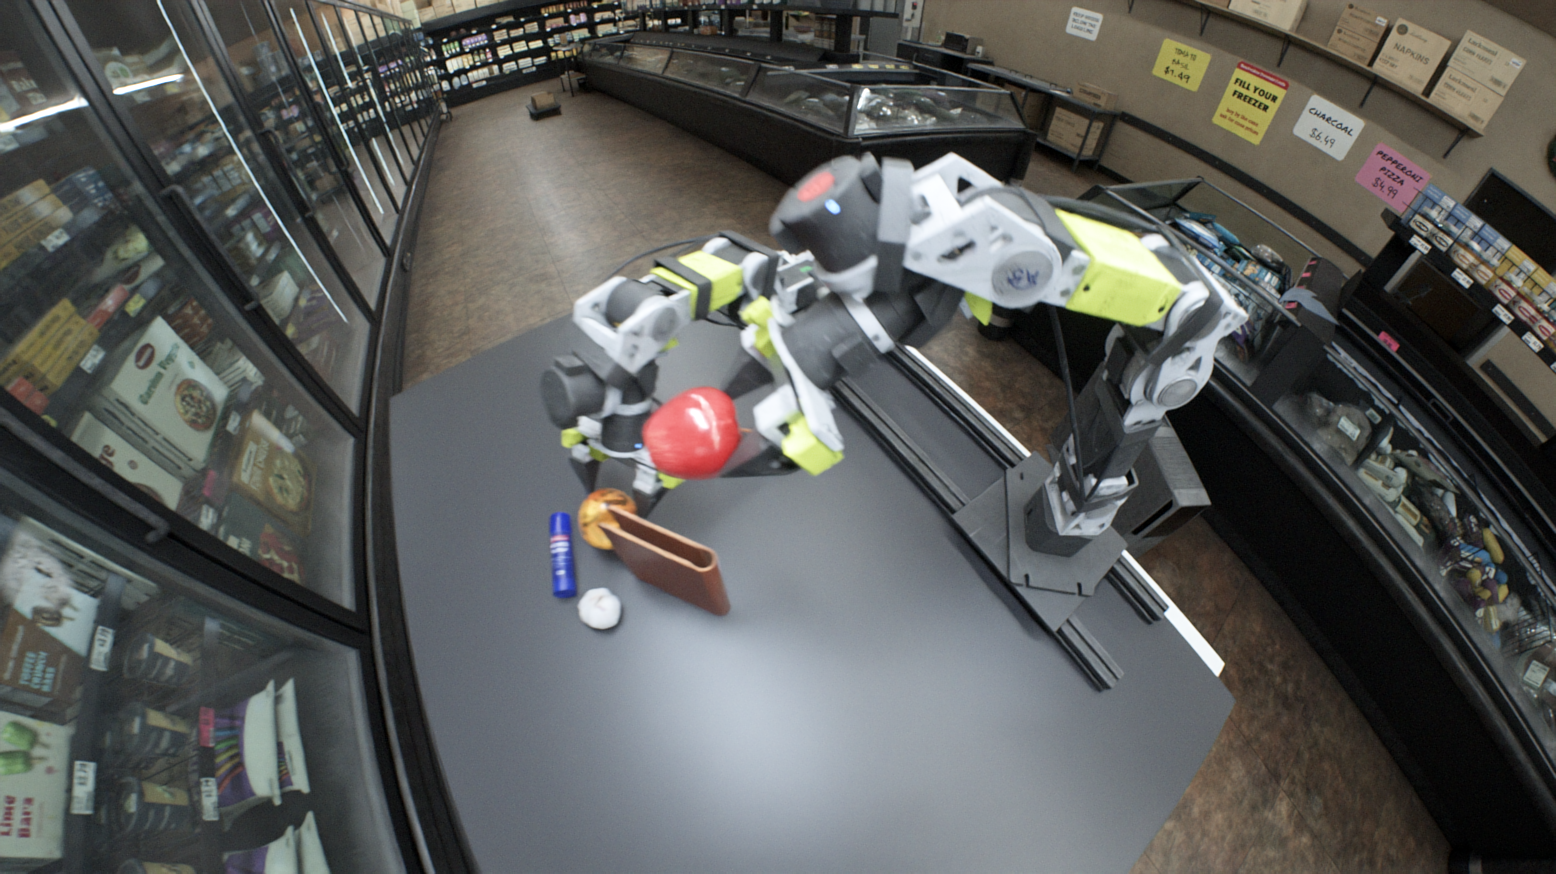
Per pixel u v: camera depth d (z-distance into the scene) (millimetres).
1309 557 1086
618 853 367
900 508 631
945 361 2046
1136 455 367
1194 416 1398
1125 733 431
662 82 3994
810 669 500
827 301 288
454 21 6062
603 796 403
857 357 281
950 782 418
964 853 369
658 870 360
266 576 600
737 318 577
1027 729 448
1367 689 895
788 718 466
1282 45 1986
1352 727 917
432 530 587
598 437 512
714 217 2890
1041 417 1855
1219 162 3105
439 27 5978
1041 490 534
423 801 738
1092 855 349
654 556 436
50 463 209
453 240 2899
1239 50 2336
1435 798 594
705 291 454
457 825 863
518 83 7849
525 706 455
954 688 483
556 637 510
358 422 1220
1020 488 599
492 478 646
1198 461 1448
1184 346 264
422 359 2051
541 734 438
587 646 506
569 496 632
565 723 449
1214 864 778
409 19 4560
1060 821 379
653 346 431
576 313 419
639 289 418
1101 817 374
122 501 300
